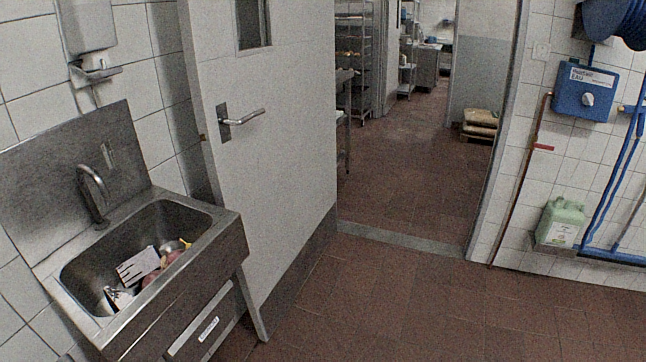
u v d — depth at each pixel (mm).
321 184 1524
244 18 1004
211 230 594
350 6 3385
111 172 635
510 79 1141
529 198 1322
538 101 1106
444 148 3084
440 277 1549
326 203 1646
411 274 1585
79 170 490
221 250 602
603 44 866
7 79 369
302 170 1284
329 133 1503
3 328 388
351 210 2139
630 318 1098
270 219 1095
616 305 1191
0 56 345
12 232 410
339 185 2448
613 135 1008
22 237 431
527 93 1113
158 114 759
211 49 660
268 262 1132
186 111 857
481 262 1614
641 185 1022
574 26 892
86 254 525
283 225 1203
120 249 610
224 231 603
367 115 4022
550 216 1182
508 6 2676
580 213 1128
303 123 1211
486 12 2811
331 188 1680
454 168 2678
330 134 1519
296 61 1058
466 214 2049
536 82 1075
